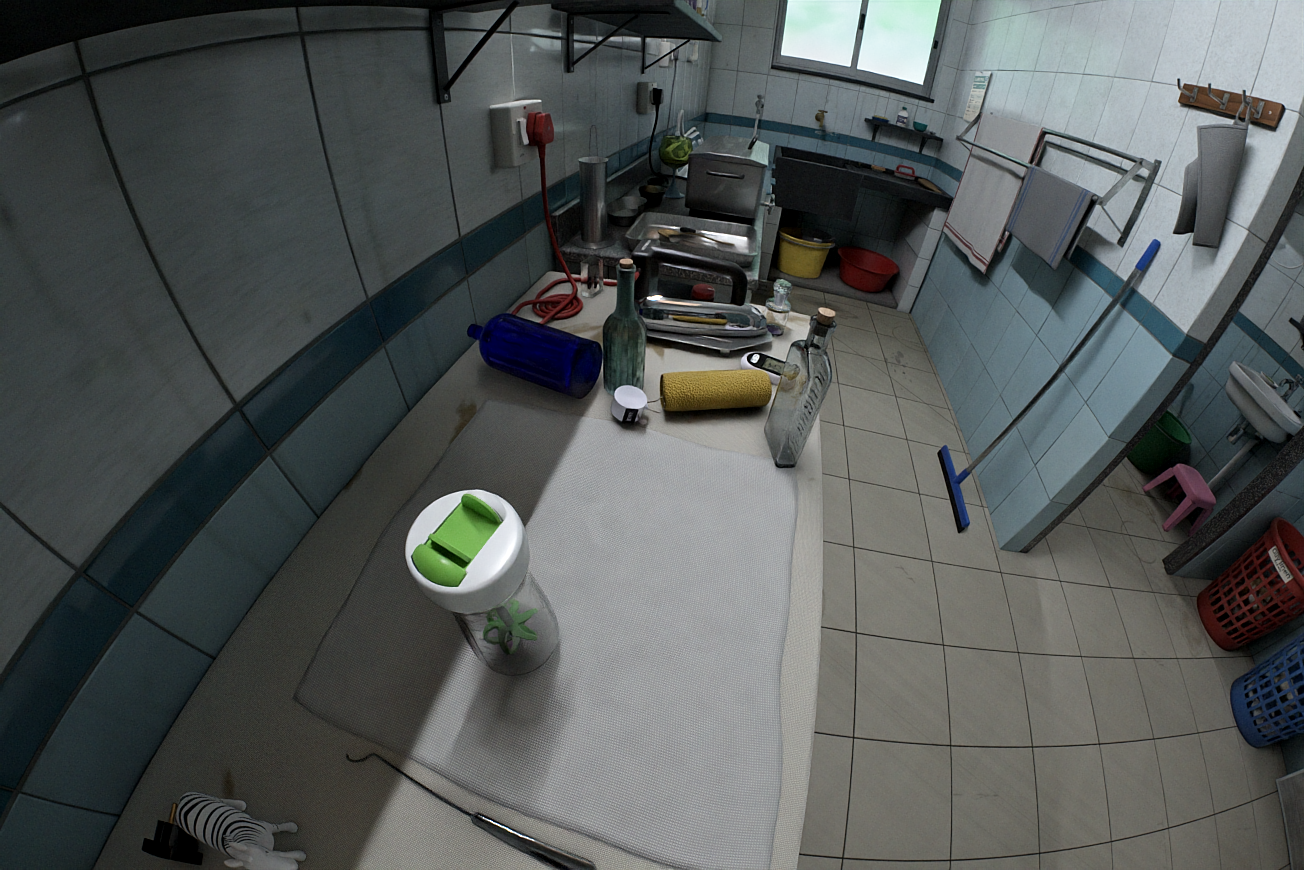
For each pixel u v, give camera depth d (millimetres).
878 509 1426
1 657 99
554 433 559
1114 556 1197
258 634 323
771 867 222
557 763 283
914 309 2531
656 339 734
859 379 2002
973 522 1371
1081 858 497
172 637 254
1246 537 824
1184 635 881
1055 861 518
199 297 262
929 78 2101
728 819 252
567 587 403
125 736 186
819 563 430
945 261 2139
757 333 715
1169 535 1232
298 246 351
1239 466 1024
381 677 317
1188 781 513
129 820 151
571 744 295
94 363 184
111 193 168
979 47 1652
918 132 2165
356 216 412
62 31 79
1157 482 1369
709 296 693
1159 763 599
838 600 1174
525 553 244
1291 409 736
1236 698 606
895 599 1166
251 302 315
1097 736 734
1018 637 1024
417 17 380
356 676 314
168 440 254
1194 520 1244
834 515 1409
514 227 757
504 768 275
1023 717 837
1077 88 962
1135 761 635
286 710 277
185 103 196
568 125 845
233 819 159
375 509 453
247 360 323
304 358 392
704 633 373
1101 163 905
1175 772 554
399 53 381
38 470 146
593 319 775
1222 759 500
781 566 426
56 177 125
